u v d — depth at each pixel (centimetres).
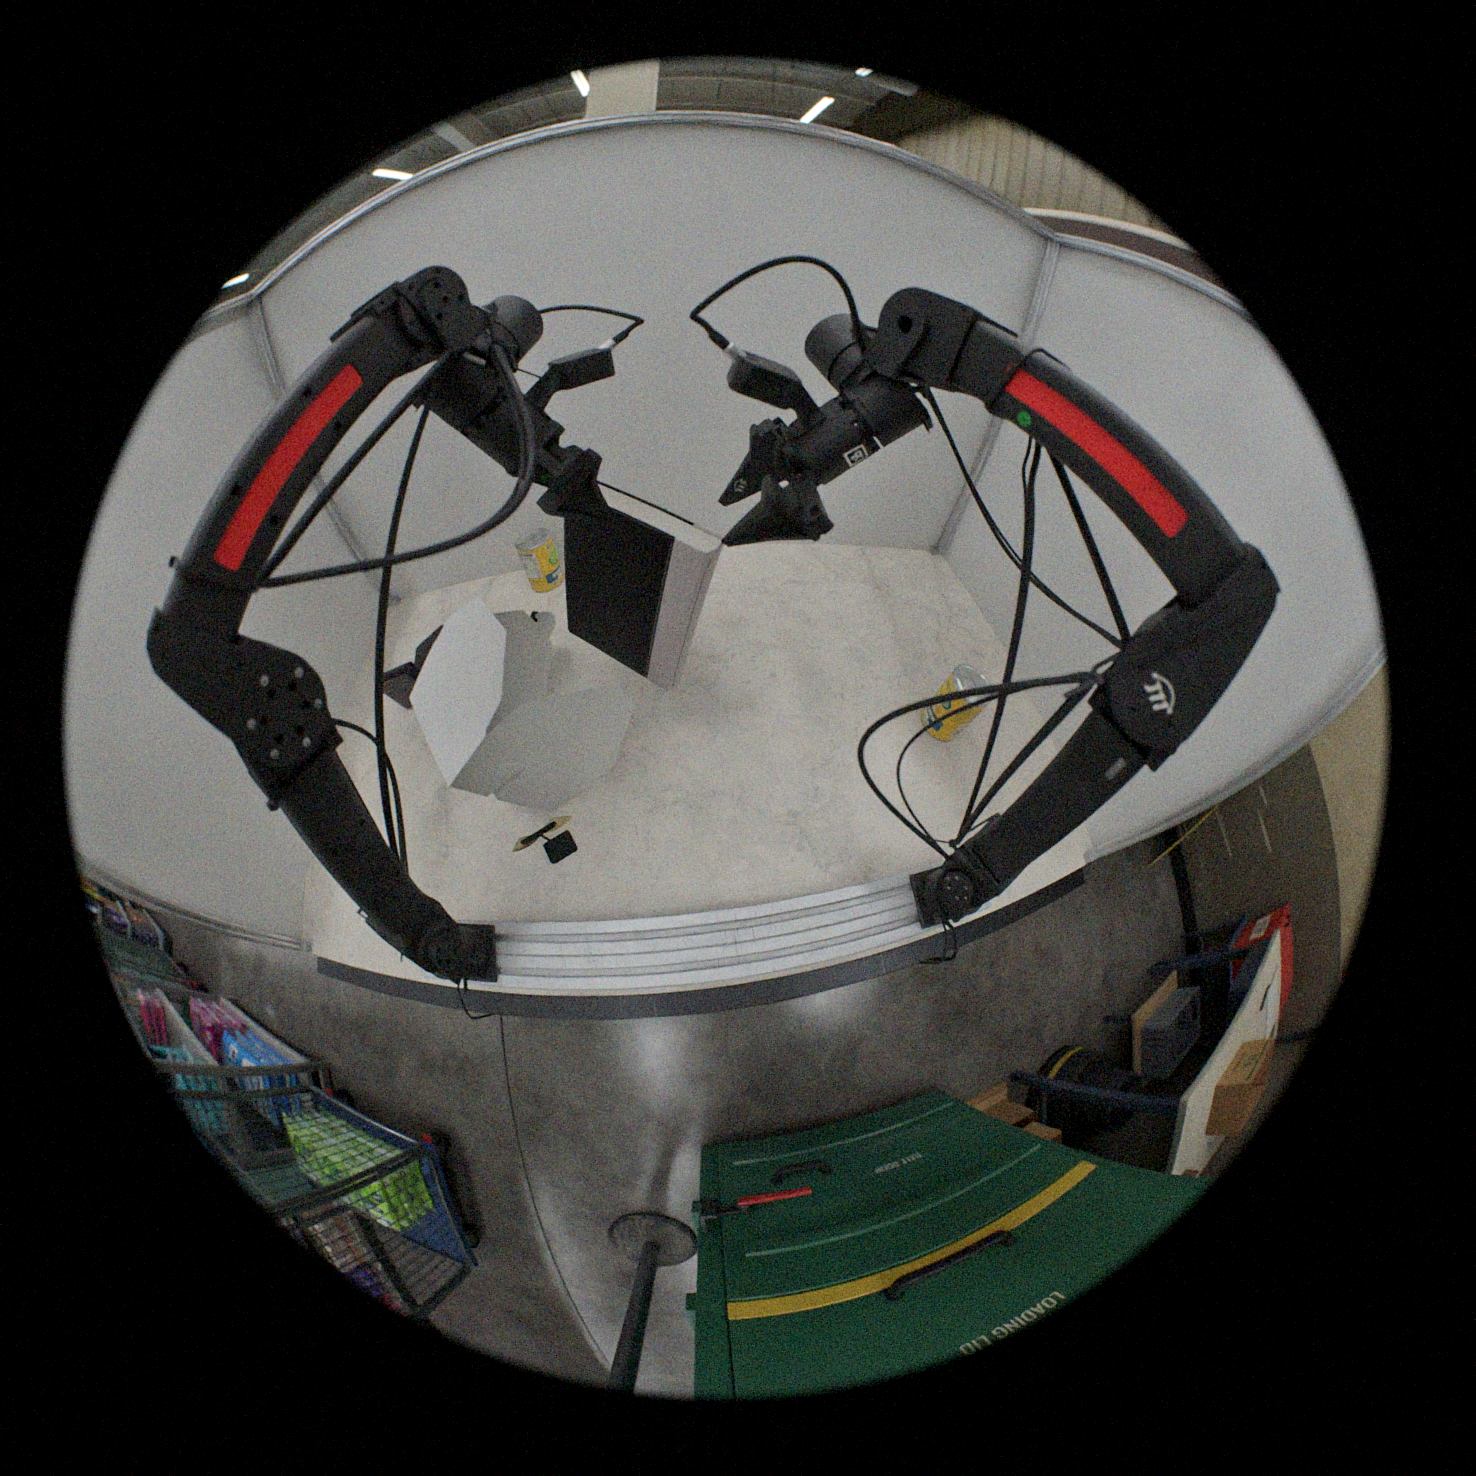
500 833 46.4
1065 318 23.0
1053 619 53.6
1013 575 61.5
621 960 36.5
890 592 73.5
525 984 34.0
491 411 19.1
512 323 15.5
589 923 38.3
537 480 30.9
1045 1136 49.1
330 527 44.8
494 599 68.8
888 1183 43.1
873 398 20.1
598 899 43.3
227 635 7.1
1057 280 18.2
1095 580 42.3
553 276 26.4
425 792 48.1
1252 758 17.0
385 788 22.9
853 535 79.0
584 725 39.8
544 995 36.9
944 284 28.7
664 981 35.7
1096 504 37.3
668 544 32.0
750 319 38.1
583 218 18.9
